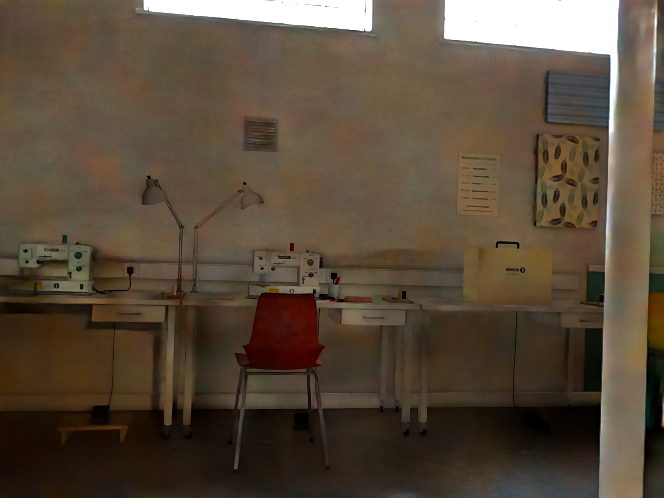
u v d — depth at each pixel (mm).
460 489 2876
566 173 4551
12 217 3954
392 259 4366
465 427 3919
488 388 4480
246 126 4194
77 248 3544
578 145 4568
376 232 4348
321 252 4283
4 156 3948
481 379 4471
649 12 1755
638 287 1744
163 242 4108
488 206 4483
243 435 3595
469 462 3256
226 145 4179
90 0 4039
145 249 4089
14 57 3961
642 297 1748
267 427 3773
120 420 3477
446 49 4439
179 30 4131
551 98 4534
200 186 4149
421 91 4407
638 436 1744
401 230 4378
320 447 3422
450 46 4444
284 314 3066
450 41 4413
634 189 1748
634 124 1751
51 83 3997
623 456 1742
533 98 4548
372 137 4346
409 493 2807
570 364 4451
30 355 3968
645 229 1751
